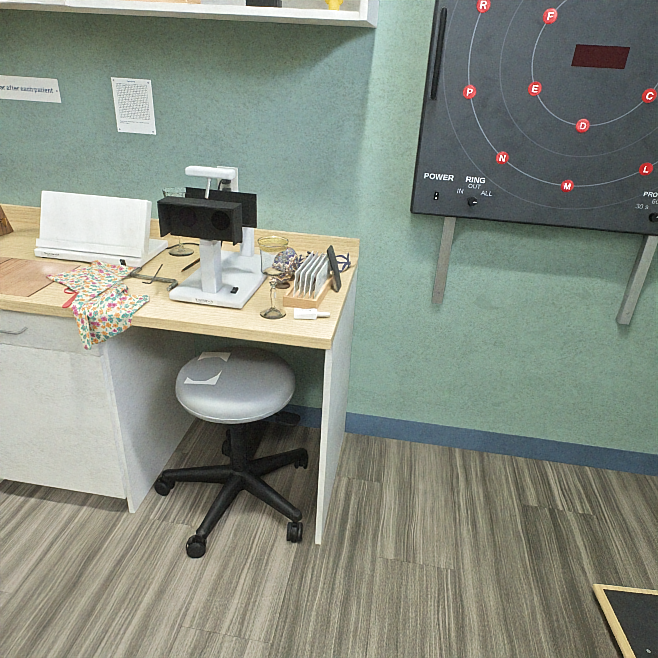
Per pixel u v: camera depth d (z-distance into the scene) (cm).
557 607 146.9
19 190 185.4
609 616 138.4
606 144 141.2
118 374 148.1
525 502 181.7
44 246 158.5
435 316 182.0
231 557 156.0
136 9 127.4
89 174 178.6
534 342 180.6
